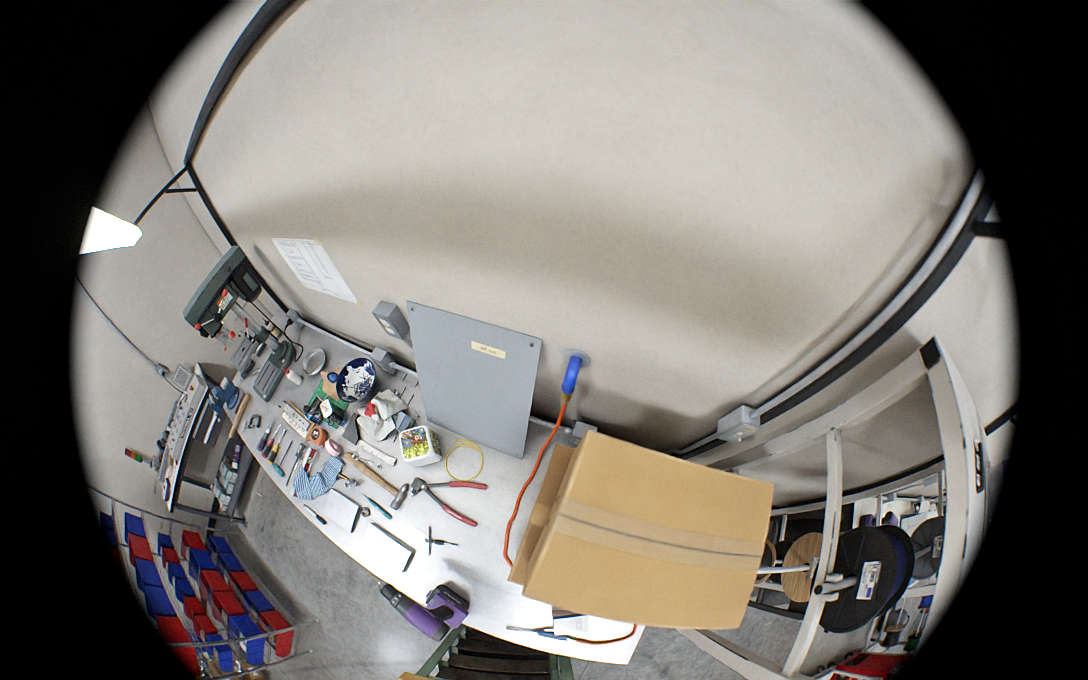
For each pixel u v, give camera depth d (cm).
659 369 51.9
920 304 10.3
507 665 53.8
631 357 52.0
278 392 92.4
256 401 88.6
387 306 66.8
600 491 33.9
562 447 58.4
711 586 25.1
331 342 107.7
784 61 6.6
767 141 14.3
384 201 37.0
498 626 55.4
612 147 22.1
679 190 23.4
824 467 61.4
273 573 97.0
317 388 94.7
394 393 95.7
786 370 37.1
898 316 14.1
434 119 23.3
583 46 13.4
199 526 58.5
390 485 76.5
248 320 75.0
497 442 83.5
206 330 51.3
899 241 10.4
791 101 9.5
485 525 73.5
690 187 22.5
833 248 18.1
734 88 11.8
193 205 53.1
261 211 46.7
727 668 73.7
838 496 23.9
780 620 86.3
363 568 121.1
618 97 17.3
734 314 33.7
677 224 26.9
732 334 36.8
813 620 13.1
